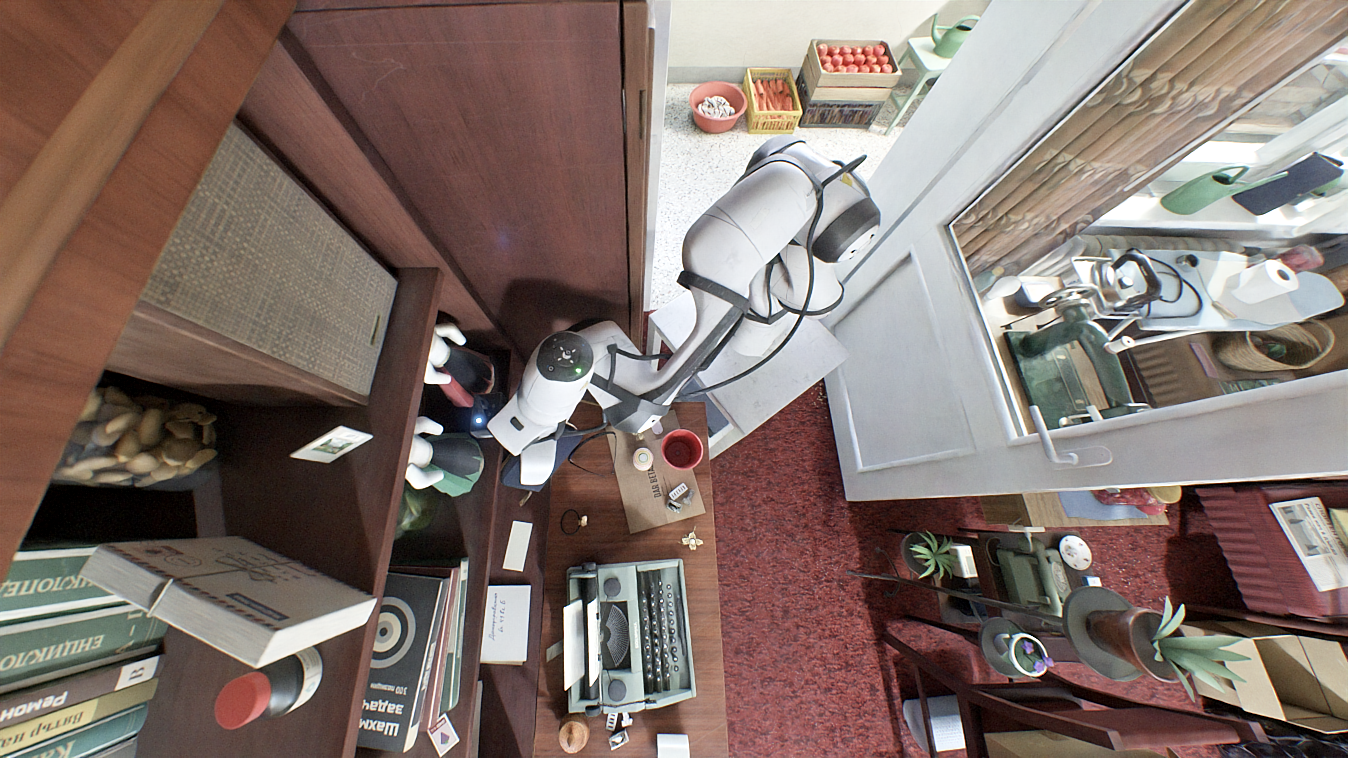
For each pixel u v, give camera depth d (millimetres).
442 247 480
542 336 743
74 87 143
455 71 290
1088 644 807
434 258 479
